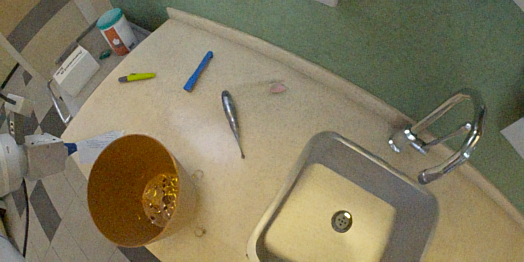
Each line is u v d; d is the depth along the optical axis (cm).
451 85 31.2
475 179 40.8
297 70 57.5
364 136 49.6
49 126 154.4
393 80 41.2
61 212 120.5
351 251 52.4
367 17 33.5
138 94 55.9
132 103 54.7
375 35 35.6
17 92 181.6
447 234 37.6
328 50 46.5
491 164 34.0
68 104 62.4
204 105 53.8
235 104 53.7
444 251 35.8
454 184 43.0
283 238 55.0
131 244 26.6
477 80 25.6
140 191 43.2
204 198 44.2
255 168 46.9
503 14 13.7
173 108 53.6
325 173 62.5
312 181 61.6
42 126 154.8
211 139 49.9
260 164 47.3
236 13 52.9
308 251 53.2
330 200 59.1
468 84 27.8
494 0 13.6
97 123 52.3
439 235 37.8
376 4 30.1
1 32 67.2
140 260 111.5
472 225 37.2
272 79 56.8
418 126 38.5
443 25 24.2
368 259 51.0
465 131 29.5
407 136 41.8
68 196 126.7
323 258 52.1
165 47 63.5
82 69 61.5
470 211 39.1
